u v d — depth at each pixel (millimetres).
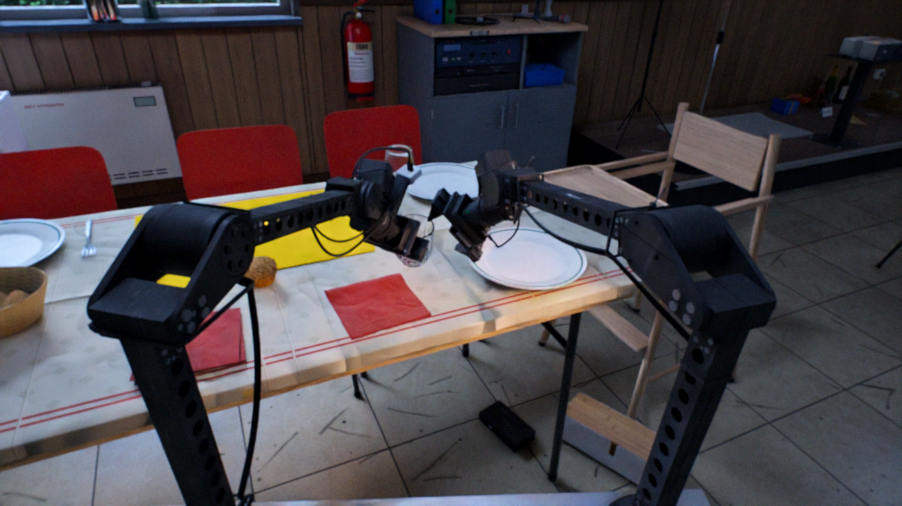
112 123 2622
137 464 1632
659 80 4073
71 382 900
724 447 1767
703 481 1655
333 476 1621
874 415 1911
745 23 4163
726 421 1861
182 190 3017
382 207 976
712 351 511
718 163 1747
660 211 545
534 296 1157
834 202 3441
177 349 488
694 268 544
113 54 2595
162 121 2707
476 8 3229
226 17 2751
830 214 3290
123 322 449
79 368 928
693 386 543
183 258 491
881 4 4708
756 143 1622
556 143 3297
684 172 3211
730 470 1692
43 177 1610
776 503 1600
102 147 2652
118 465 1627
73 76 2570
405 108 2110
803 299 2506
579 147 3824
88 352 962
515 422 1772
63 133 2558
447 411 1853
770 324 2336
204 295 476
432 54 2732
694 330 531
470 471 1653
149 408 508
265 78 2924
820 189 3611
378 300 1120
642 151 3521
